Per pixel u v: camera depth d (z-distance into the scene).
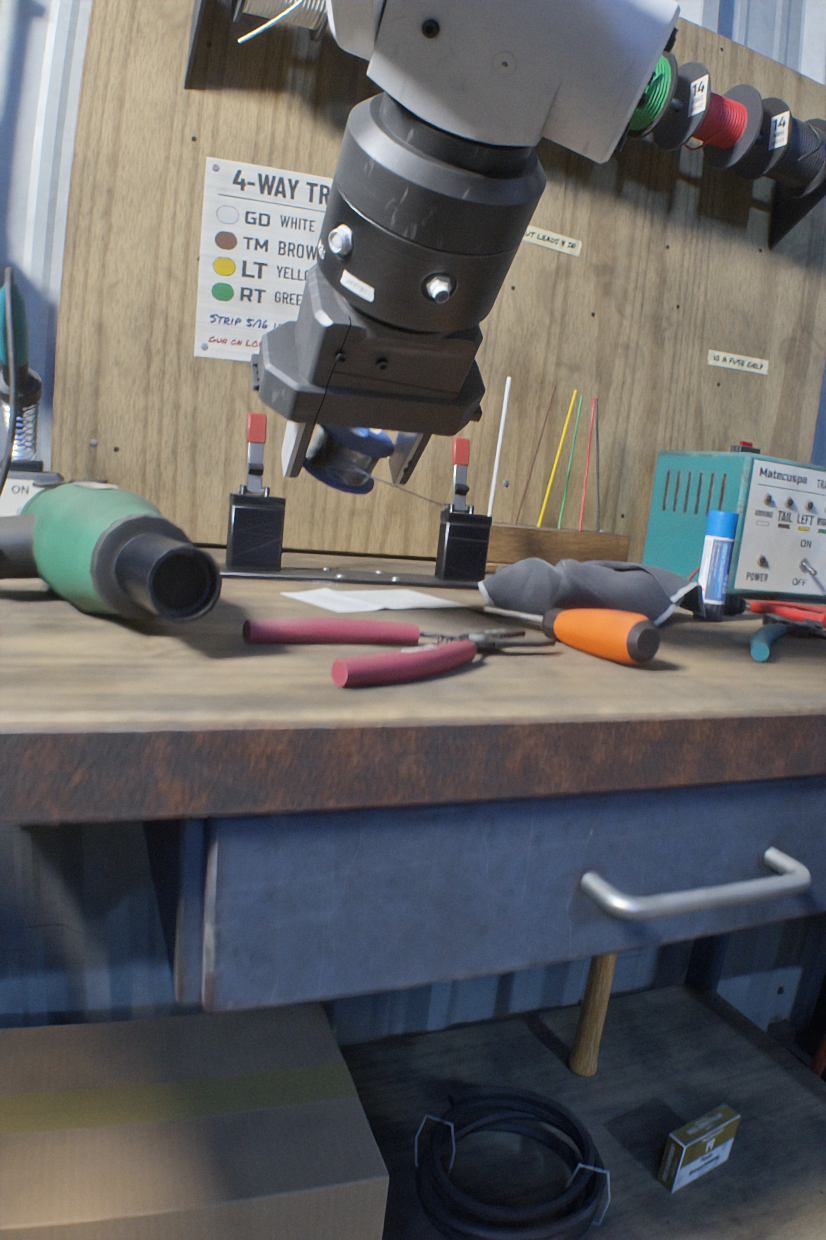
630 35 0.257
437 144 0.299
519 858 0.370
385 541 0.932
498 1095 0.908
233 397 0.831
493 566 0.891
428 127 0.295
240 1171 0.611
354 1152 0.646
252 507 0.666
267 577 0.663
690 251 0.996
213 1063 0.732
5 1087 0.659
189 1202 0.574
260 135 0.777
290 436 0.459
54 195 0.760
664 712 0.381
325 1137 0.659
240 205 0.787
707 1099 1.018
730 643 0.593
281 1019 0.808
